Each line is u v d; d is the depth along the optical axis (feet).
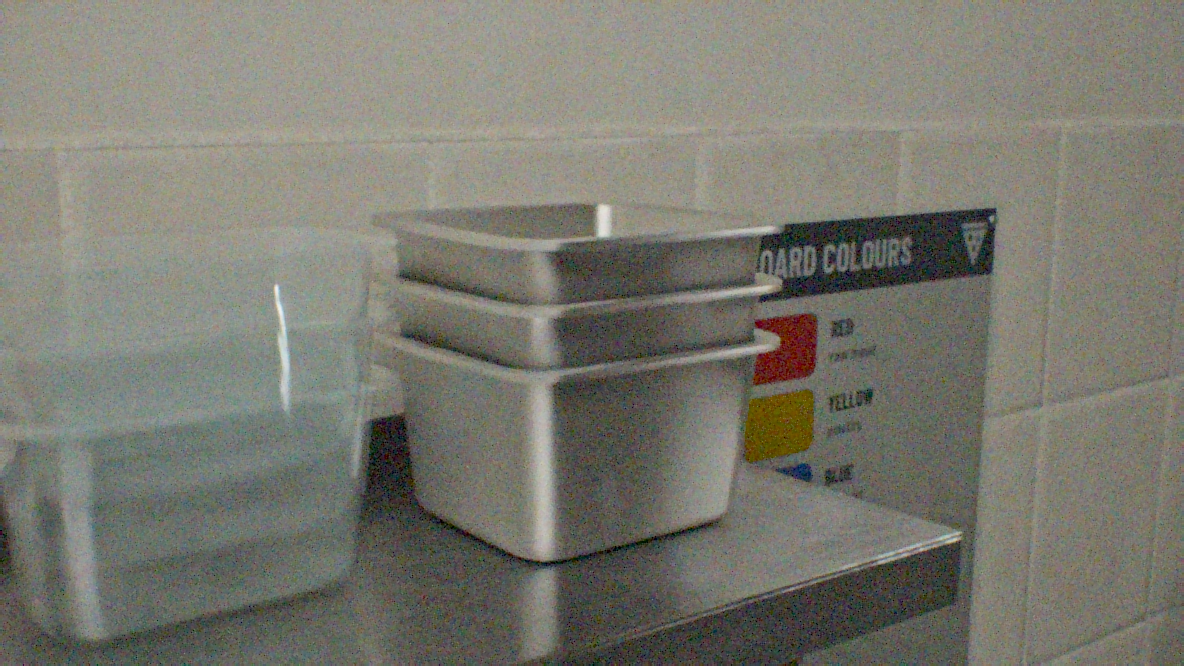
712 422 2.300
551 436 2.101
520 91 2.751
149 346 2.353
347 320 2.578
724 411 2.311
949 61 3.541
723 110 3.091
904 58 3.434
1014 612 4.090
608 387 2.140
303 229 2.495
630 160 2.933
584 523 2.176
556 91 2.804
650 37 2.932
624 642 1.926
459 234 2.092
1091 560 4.307
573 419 2.111
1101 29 3.926
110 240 2.285
